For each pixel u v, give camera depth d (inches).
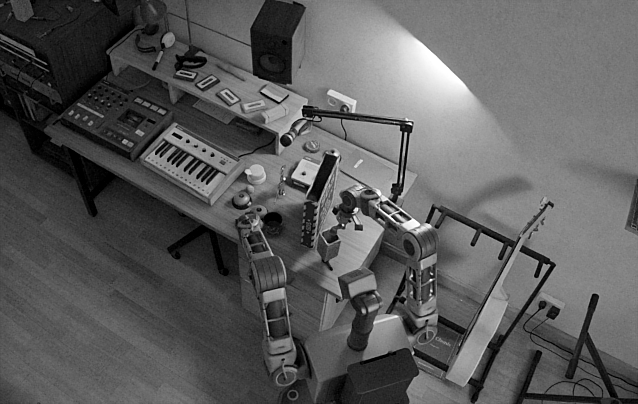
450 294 126.20
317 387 74.01
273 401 109.68
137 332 115.63
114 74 116.85
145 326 116.56
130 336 114.97
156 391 108.81
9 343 111.27
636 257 94.32
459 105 92.73
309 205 87.61
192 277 124.09
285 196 102.02
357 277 67.72
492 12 78.48
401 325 77.73
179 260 126.26
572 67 77.70
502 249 100.03
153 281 122.74
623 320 106.33
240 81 108.88
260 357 114.79
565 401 105.36
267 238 96.89
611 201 89.48
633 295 100.57
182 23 112.69
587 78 77.57
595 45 73.64
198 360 113.33
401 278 127.75
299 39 91.52
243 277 106.70
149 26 112.92
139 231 129.75
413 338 79.00
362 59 96.45
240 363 113.71
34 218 129.39
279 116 103.45
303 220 91.00
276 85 108.89
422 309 77.11
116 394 107.64
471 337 102.58
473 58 85.32
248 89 107.77
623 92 75.96
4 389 105.56
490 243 111.30
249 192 101.10
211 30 109.50
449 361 116.77
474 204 106.34
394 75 95.36
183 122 110.62
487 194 102.93
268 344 72.68
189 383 110.38
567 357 118.80
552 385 114.73
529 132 89.13
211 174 101.47
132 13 118.30
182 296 121.27
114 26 113.54
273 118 102.87
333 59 99.69
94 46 110.98
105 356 111.95
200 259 126.83
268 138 109.73
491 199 103.25
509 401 112.49
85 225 129.48
